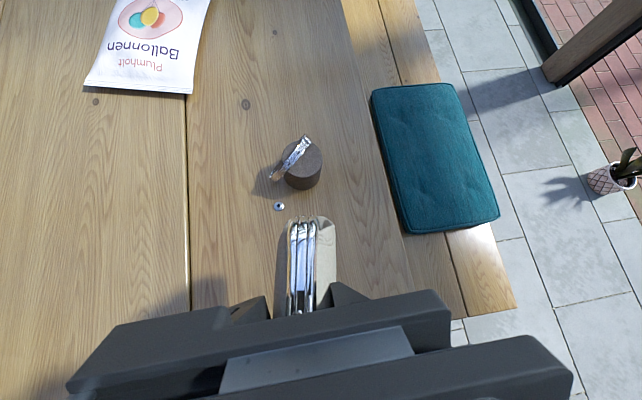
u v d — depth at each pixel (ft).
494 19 5.058
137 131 1.054
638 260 3.830
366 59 2.524
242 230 0.974
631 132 4.521
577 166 4.225
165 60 1.092
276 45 1.241
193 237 0.952
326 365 0.176
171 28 1.109
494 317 3.421
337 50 1.263
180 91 1.088
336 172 1.075
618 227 3.961
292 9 1.316
